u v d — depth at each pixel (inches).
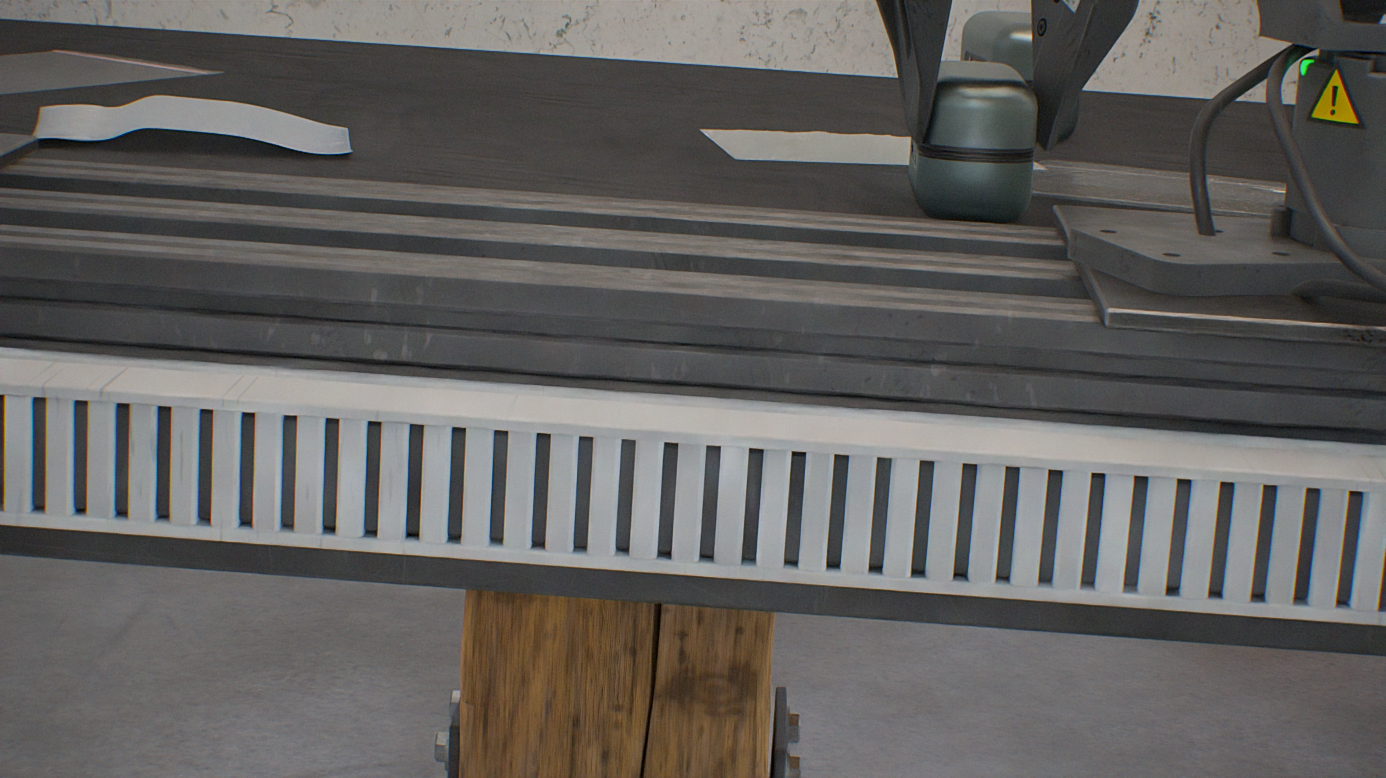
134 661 112.36
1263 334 31.45
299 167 47.24
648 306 32.36
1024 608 32.89
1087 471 30.83
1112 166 53.68
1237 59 66.38
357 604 121.61
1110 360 32.44
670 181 48.25
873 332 32.30
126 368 32.22
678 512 31.20
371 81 59.73
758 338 32.59
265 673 111.93
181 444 31.31
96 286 32.85
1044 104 46.01
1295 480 30.71
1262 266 32.85
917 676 116.64
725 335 32.61
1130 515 31.06
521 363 32.59
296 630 117.55
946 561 31.17
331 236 35.08
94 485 31.47
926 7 43.77
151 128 50.74
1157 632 32.88
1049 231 38.07
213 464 31.37
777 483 31.06
